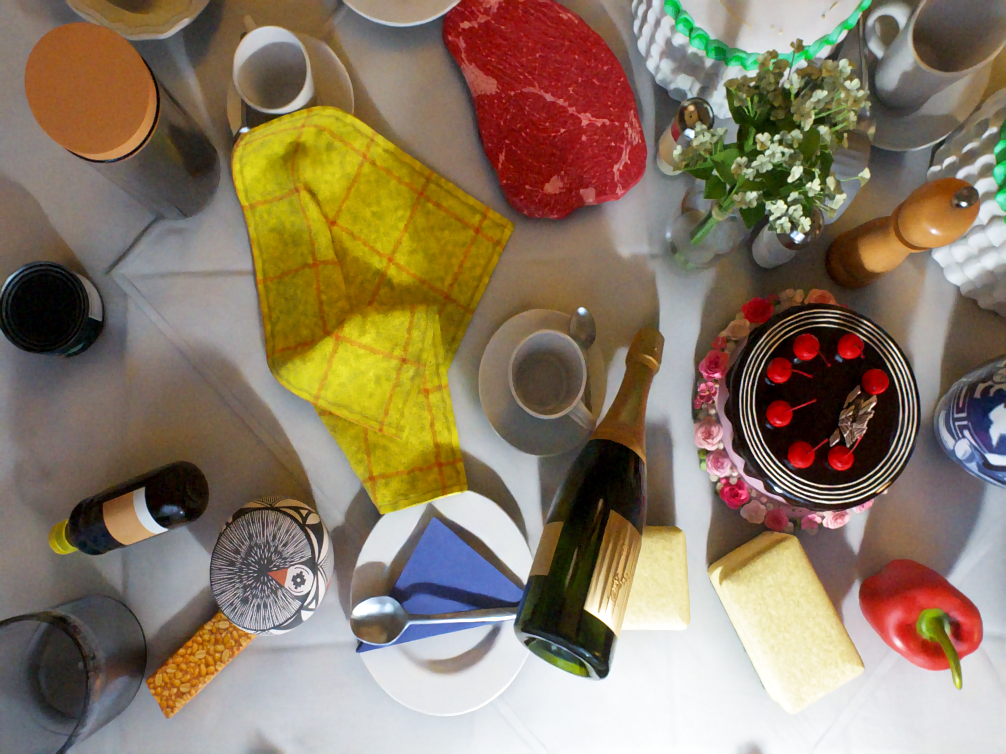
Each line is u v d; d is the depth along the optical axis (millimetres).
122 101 561
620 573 520
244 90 642
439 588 637
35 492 676
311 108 645
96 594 667
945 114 684
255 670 658
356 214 693
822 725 646
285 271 685
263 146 663
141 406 683
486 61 692
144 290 692
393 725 652
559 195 679
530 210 680
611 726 648
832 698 648
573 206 678
